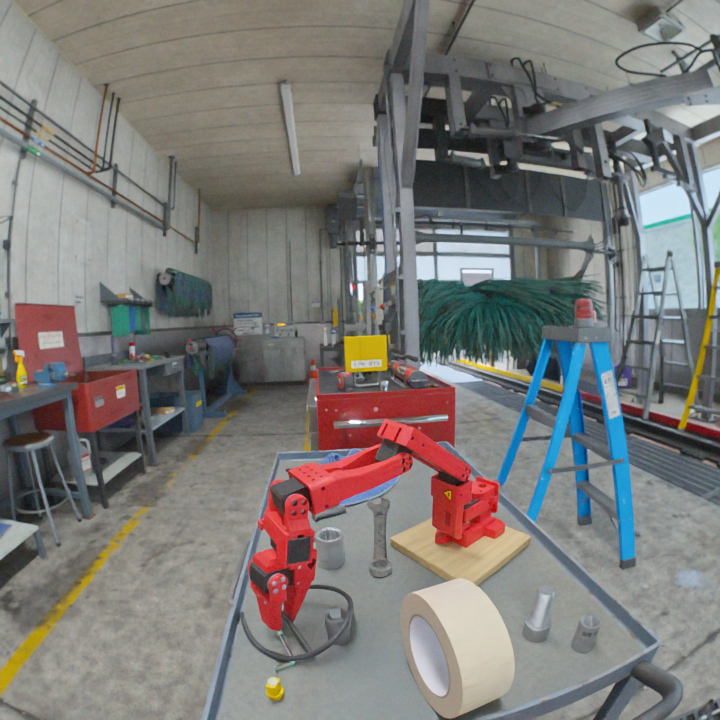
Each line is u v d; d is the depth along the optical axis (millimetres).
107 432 3211
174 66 2656
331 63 2910
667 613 940
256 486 2639
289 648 322
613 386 1330
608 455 1375
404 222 2639
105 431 2939
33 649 836
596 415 3792
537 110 2484
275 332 7436
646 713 143
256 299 7474
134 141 3661
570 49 2375
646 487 2026
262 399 5874
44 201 2245
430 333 4768
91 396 2079
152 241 4410
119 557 1613
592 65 2520
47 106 2038
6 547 1204
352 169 5587
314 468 375
